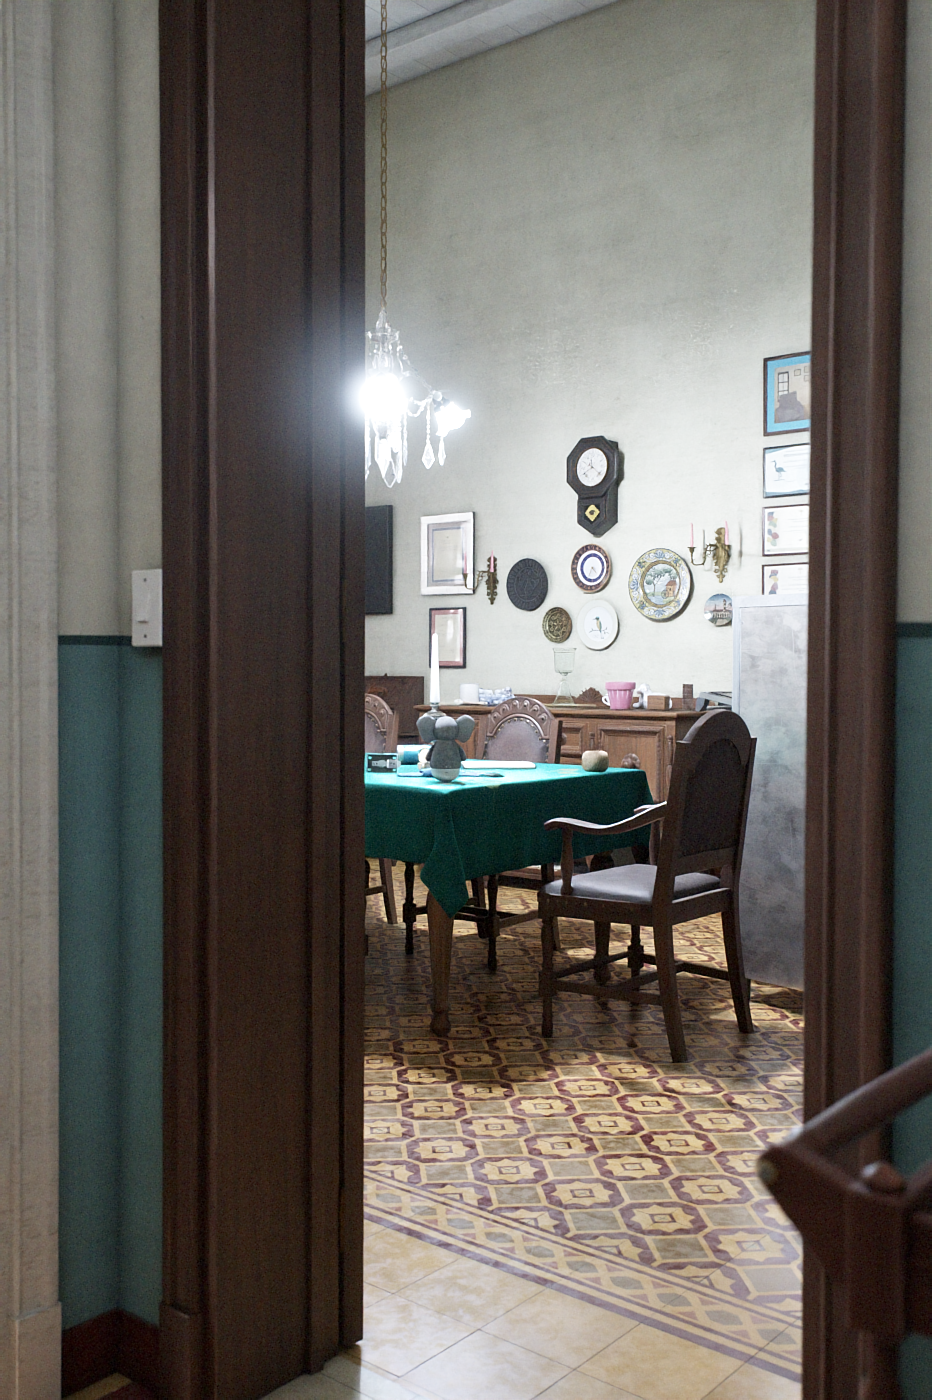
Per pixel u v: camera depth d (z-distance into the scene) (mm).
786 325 6097
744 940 4425
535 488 7022
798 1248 2569
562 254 6887
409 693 7420
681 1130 3212
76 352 2030
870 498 1281
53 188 1964
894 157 1264
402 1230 2639
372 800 4027
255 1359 2028
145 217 2033
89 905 2066
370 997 4477
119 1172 2117
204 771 1965
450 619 7401
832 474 1314
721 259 6303
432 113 7434
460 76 7301
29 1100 1974
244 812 1989
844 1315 1325
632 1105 3391
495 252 7167
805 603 4215
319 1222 2109
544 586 6968
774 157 6123
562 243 6886
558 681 6948
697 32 6367
